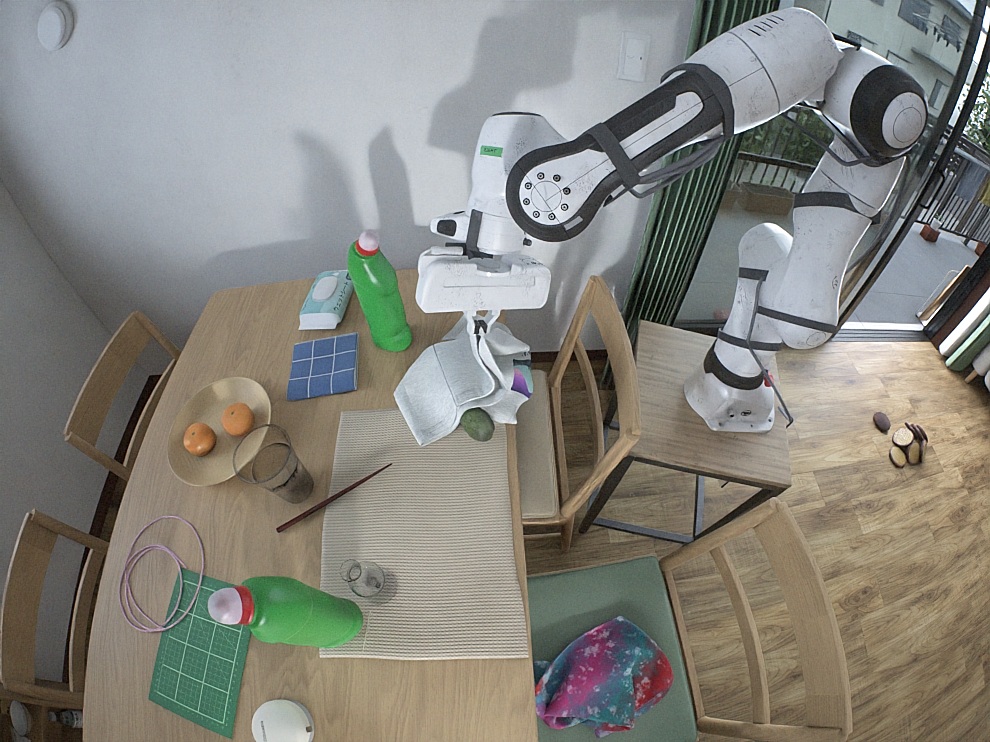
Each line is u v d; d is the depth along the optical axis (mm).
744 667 967
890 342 1767
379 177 1000
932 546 1089
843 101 293
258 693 435
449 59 764
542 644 705
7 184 687
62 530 547
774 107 320
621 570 792
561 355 1019
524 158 377
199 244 1087
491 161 450
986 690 636
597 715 593
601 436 814
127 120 712
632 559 810
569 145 354
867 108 264
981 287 1343
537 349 1627
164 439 683
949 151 851
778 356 1699
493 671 475
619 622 713
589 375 905
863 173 362
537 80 815
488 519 604
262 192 985
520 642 496
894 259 2300
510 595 536
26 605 415
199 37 608
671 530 1255
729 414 768
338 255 1198
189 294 1246
